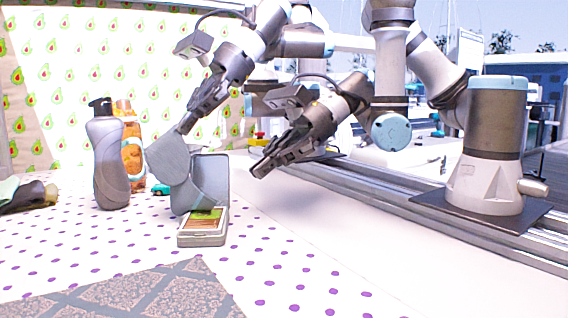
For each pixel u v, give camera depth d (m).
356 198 0.639
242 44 0.515
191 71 1.078
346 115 0.572
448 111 0.548
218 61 0.501
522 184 0.416
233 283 0.352
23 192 0.560
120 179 0.564
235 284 0.350
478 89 0.431
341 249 0.434
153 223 0.516
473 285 0.335
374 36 0.478
